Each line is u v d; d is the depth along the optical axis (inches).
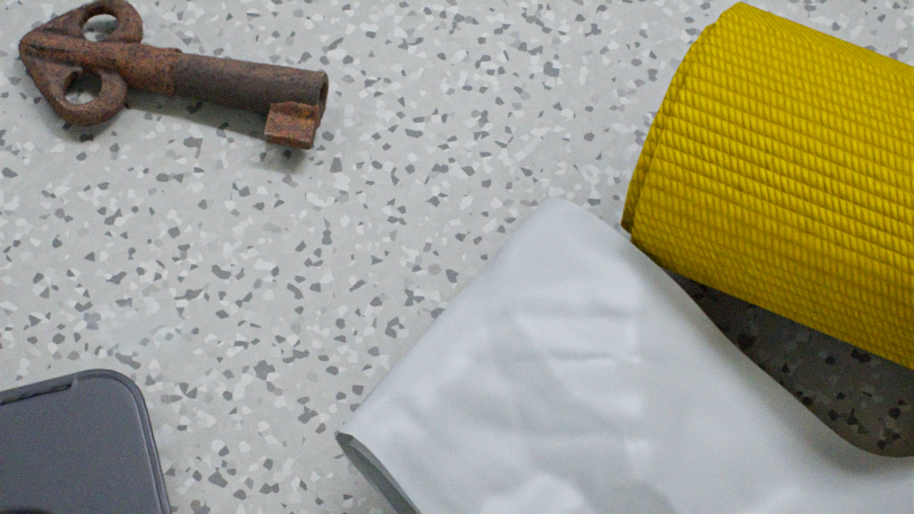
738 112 15.61
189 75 17.49
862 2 18.15
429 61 17.90
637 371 15.85
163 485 16.06
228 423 16.54
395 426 15.44
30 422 16.26
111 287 17.02
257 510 16.24
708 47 15.82
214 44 17.97
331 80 17.82
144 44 17.65
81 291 17.01
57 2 18.14
